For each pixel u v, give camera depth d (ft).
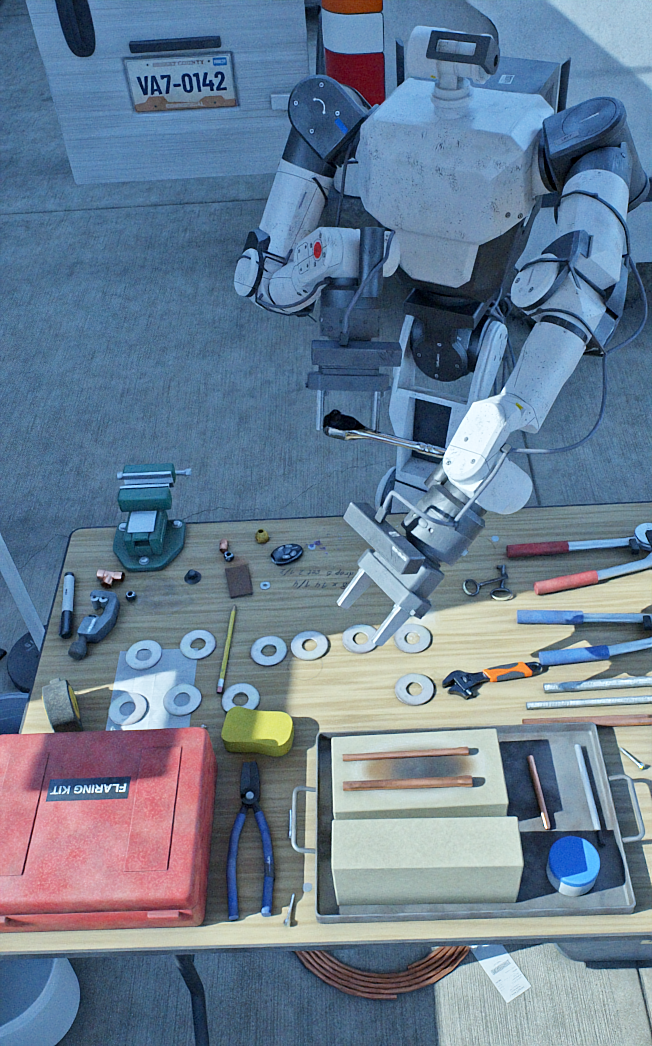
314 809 4.395
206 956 6.329
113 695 4.893
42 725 4.793
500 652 4.942
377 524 3.899
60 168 14.527
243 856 4.258
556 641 4.970
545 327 4.014
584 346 4.044
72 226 13.261
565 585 5.158
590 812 4.280
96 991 6.215
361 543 5.527
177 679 4.939
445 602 5.191
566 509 5.622
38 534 9.138
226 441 9.922
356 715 4.729
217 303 11.720
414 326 5.680
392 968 6.209
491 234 4.705
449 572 5.337
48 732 4.763
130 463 9.769
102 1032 6.041
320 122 4.874
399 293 11.645
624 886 4.056
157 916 3.898
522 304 4.090
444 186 4.631
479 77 4.389
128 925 4.013
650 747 4.516
